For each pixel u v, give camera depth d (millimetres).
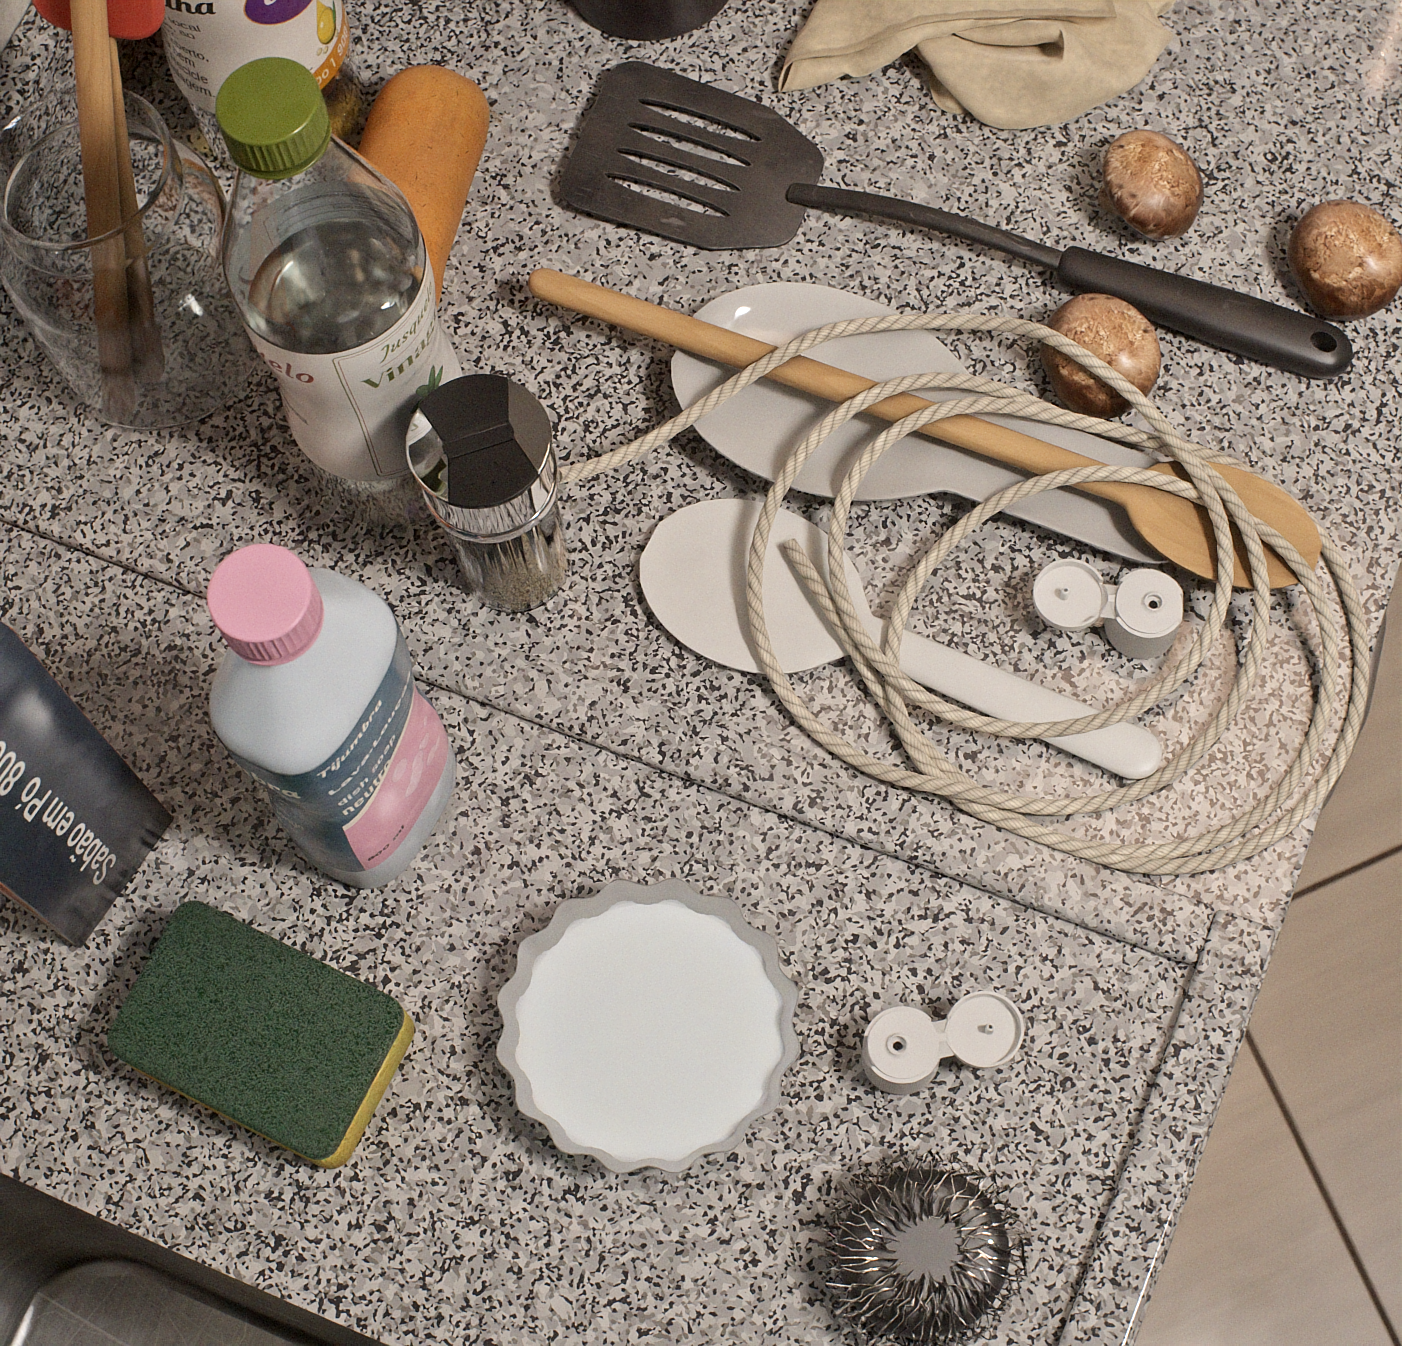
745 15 1033
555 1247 857
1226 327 957
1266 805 899
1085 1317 835
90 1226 981
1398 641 1881
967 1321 819
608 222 999
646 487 957
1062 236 991
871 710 923
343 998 858
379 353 819
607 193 993
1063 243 990
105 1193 867
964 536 929
